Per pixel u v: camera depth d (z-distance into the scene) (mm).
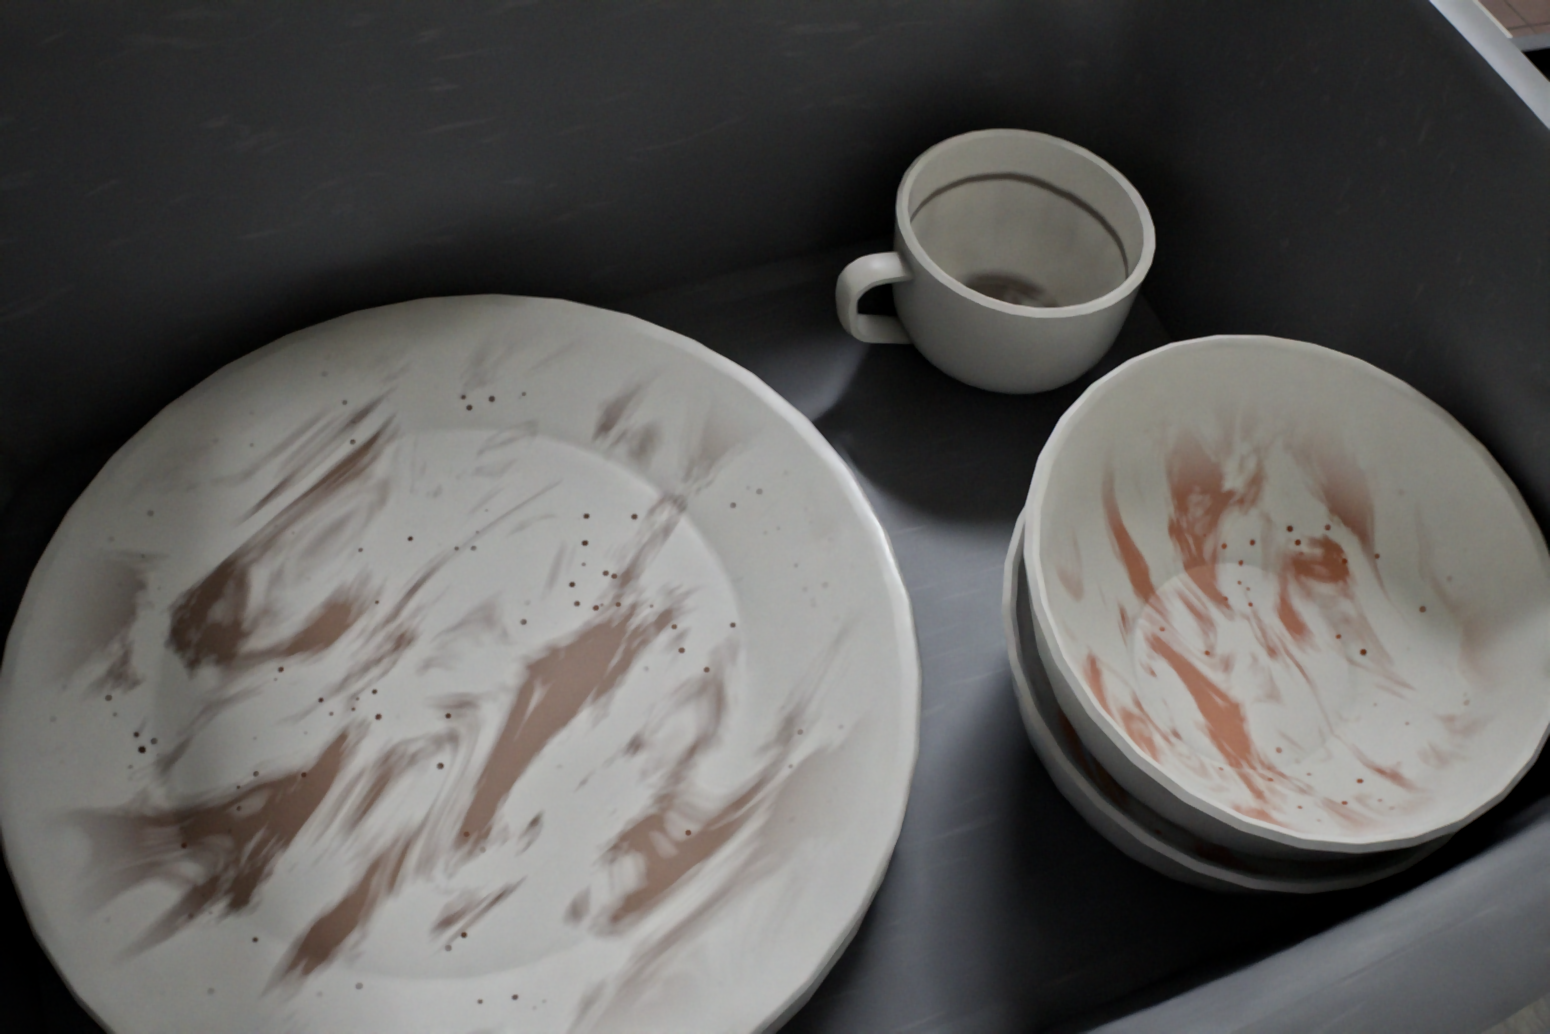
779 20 438
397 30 392
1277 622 394
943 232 494
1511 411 357
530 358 436
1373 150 387
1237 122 443
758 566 403
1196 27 450
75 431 451
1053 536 372
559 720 377
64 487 449
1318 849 299
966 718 416
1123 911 384
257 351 428
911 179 450
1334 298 418
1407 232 382
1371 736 367
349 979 335
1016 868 391
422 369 434
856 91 470
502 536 409
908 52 465
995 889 387
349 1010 328
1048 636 326
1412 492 384
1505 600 356
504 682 383
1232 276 464
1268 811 349
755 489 414
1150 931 381
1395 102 373
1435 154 364
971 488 462
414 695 380
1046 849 394
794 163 485
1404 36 363
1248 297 458
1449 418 368
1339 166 402
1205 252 475
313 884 349
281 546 404
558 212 464
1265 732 375
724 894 348
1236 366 384
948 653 428
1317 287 424
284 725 373
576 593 399
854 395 481
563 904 349
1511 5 2110
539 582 401
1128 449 392
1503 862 247
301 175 416
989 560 447
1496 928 210
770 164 481
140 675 377
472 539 408
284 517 410
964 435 474
